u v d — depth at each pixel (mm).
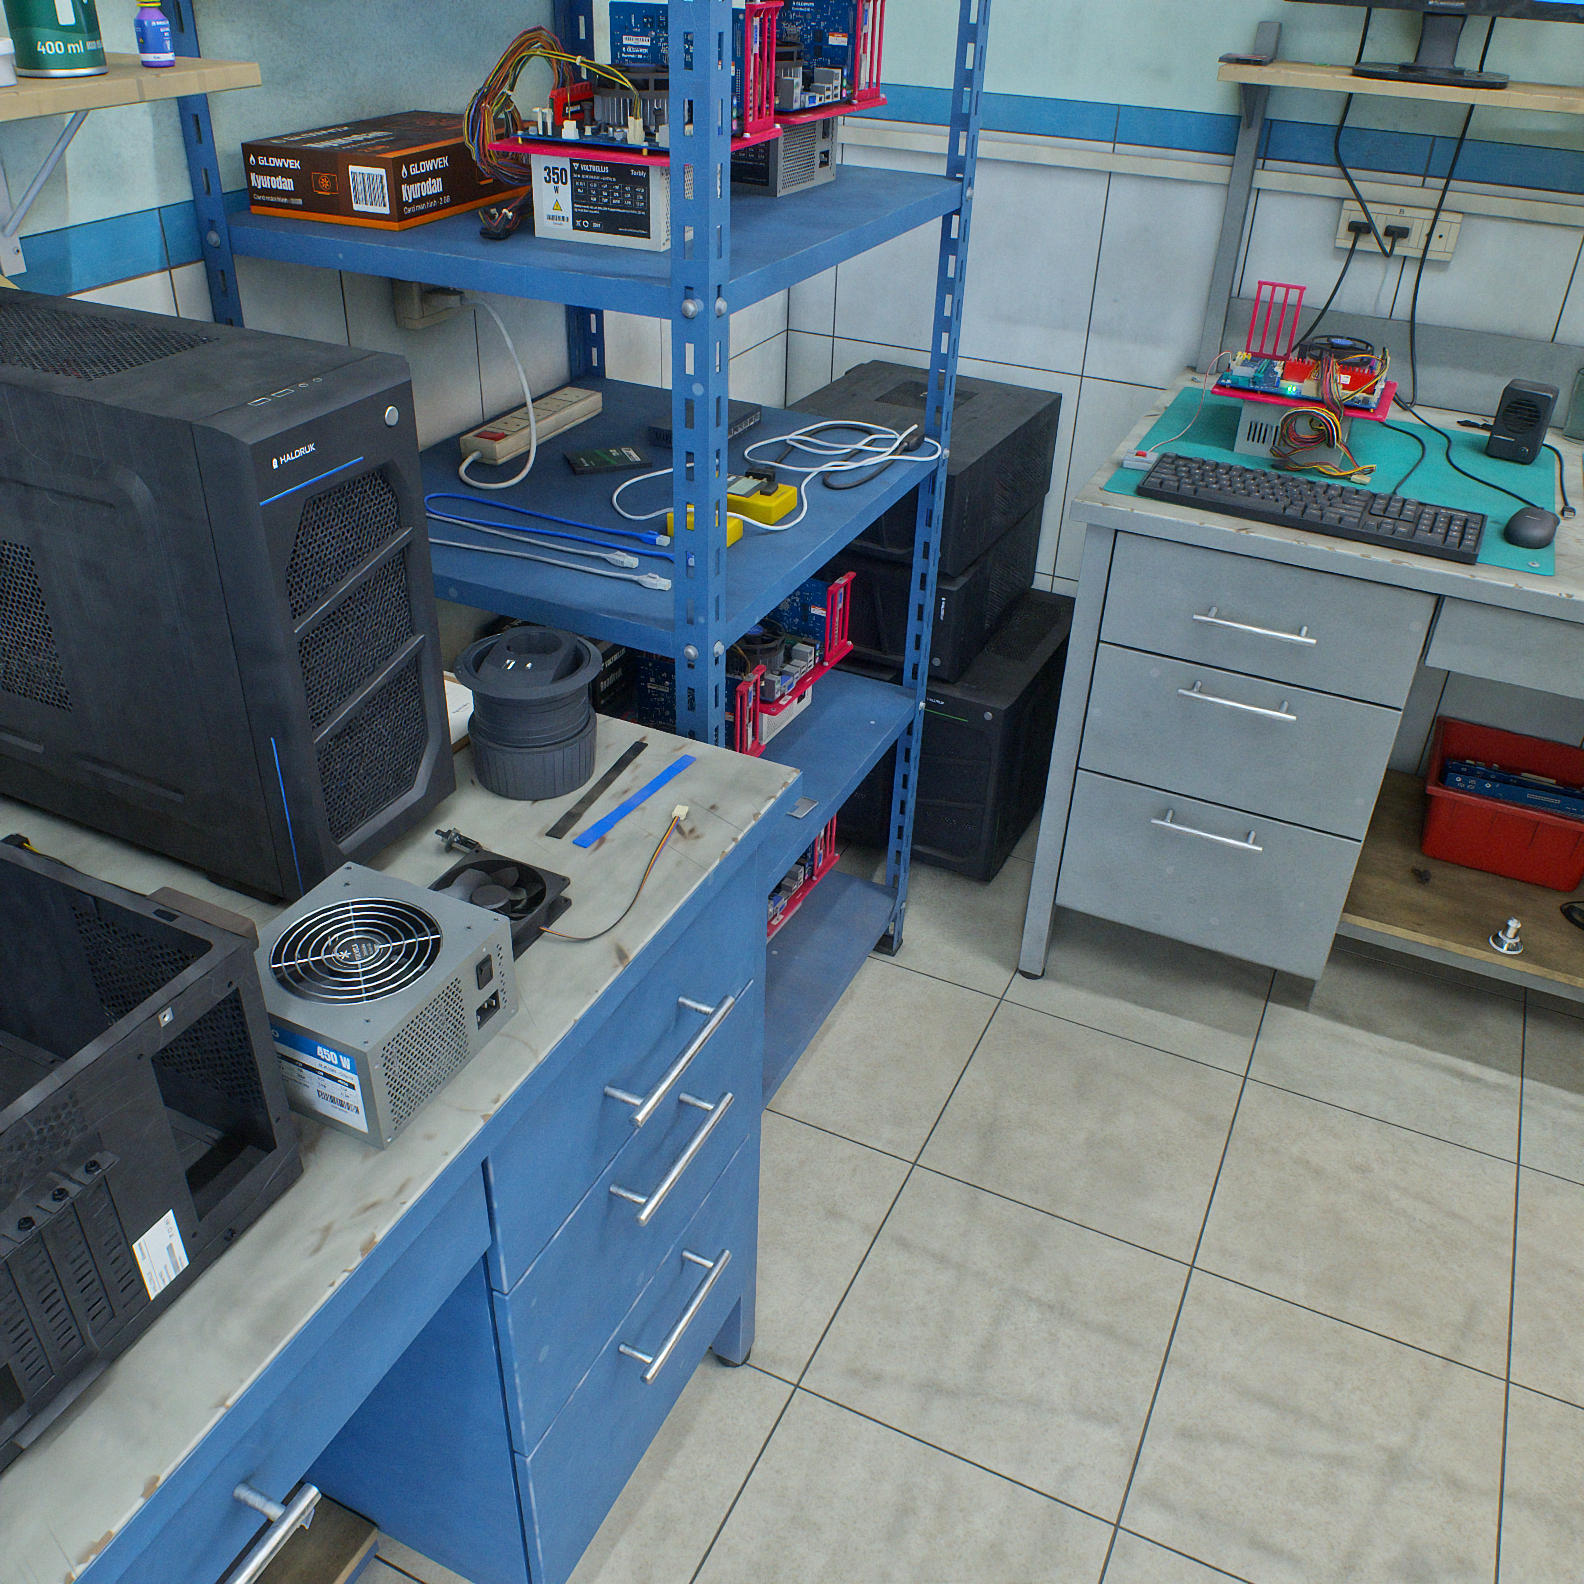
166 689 1008
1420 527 1789
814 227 1466
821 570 2395
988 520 2338
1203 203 2335
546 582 1505
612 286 1255
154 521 933
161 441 897
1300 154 2237
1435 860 2384
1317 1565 1527
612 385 2103
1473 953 2188
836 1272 1846
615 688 2071
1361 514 1828
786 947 2229
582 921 1097
